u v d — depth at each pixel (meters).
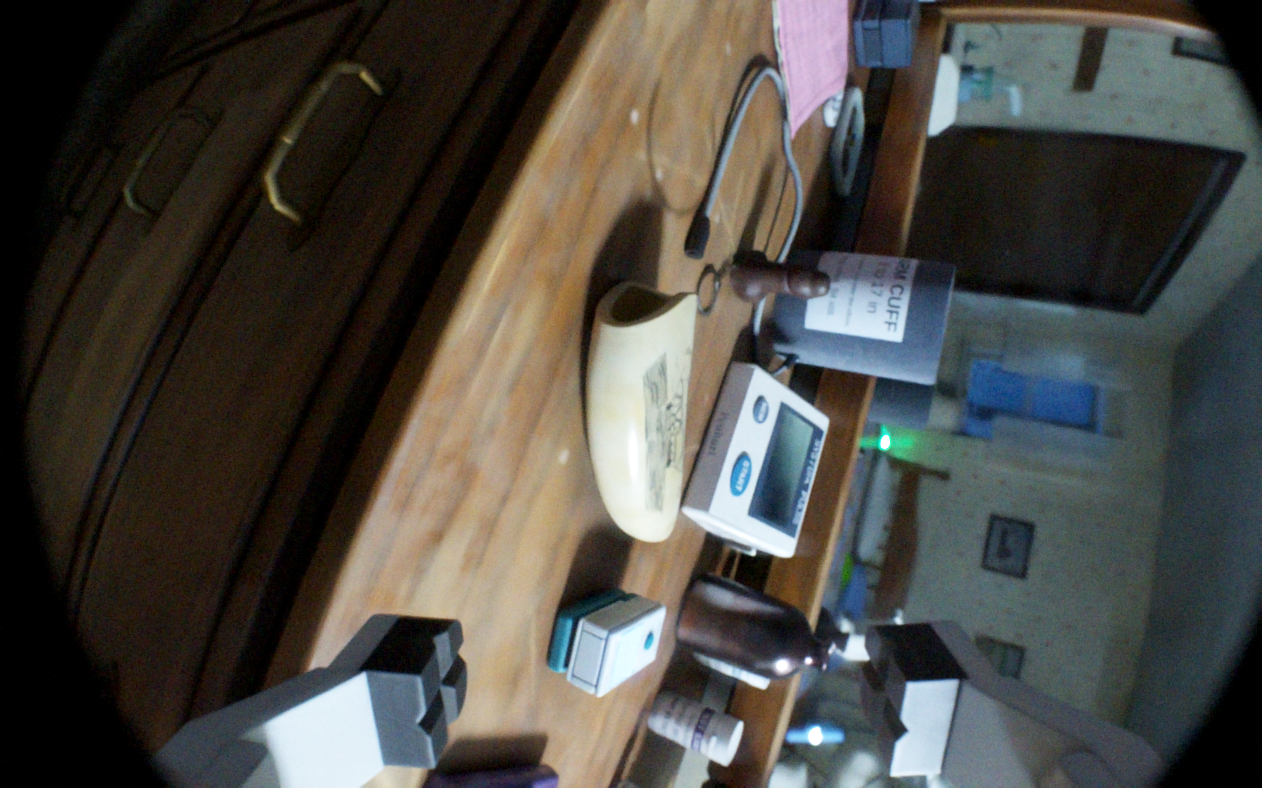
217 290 0.256
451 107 0.236
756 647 0.391
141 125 0.464
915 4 0.577
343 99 0.281
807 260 0.499
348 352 0.206
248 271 0.250
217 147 0.335
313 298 0.219
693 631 0.412
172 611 0.185
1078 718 0.064
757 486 0.402
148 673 0.179
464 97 0.239
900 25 0.561
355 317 0.213
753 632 0.395
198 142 0.352
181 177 0.341
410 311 0.220
